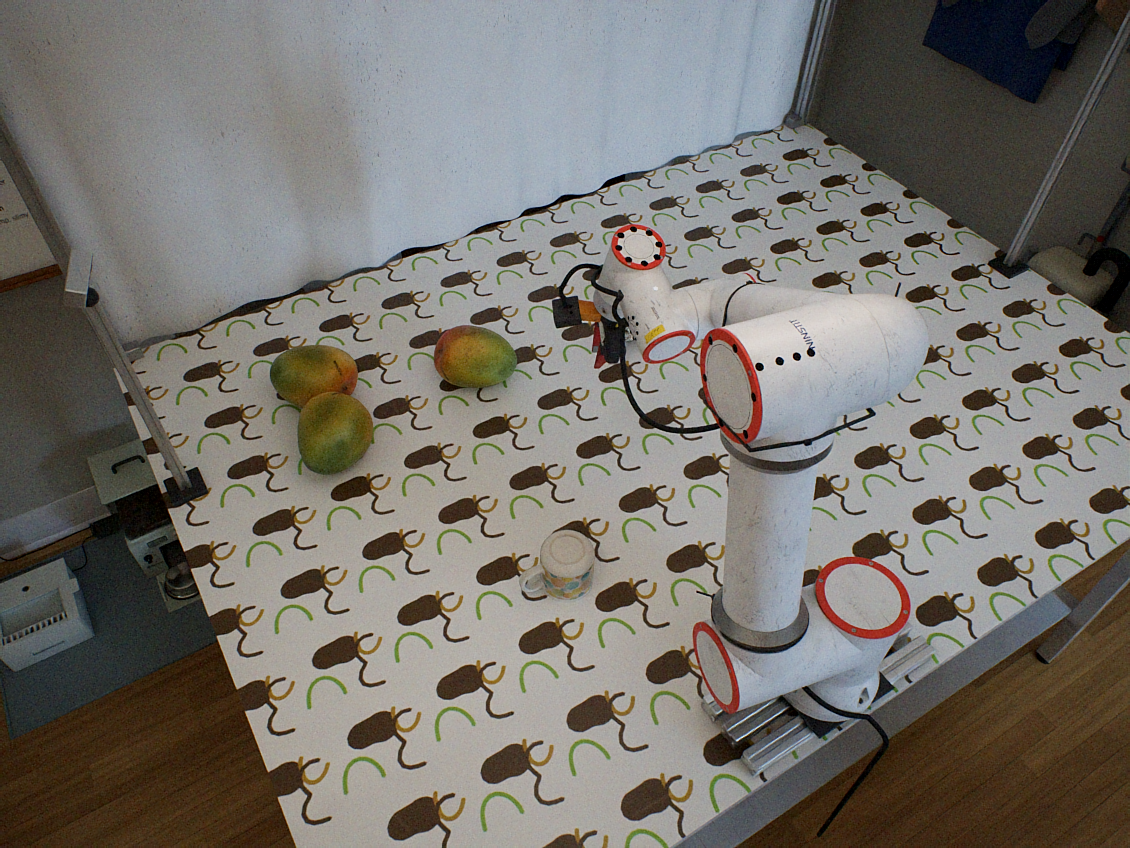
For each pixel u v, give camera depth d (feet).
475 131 6.045
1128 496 4.965
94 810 6.694
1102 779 6.885
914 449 5.187
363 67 5.326
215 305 5.860
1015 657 7.561
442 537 4.756
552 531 4.785
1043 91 7.790
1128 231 7.623
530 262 6.344
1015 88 7.666
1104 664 7.525
